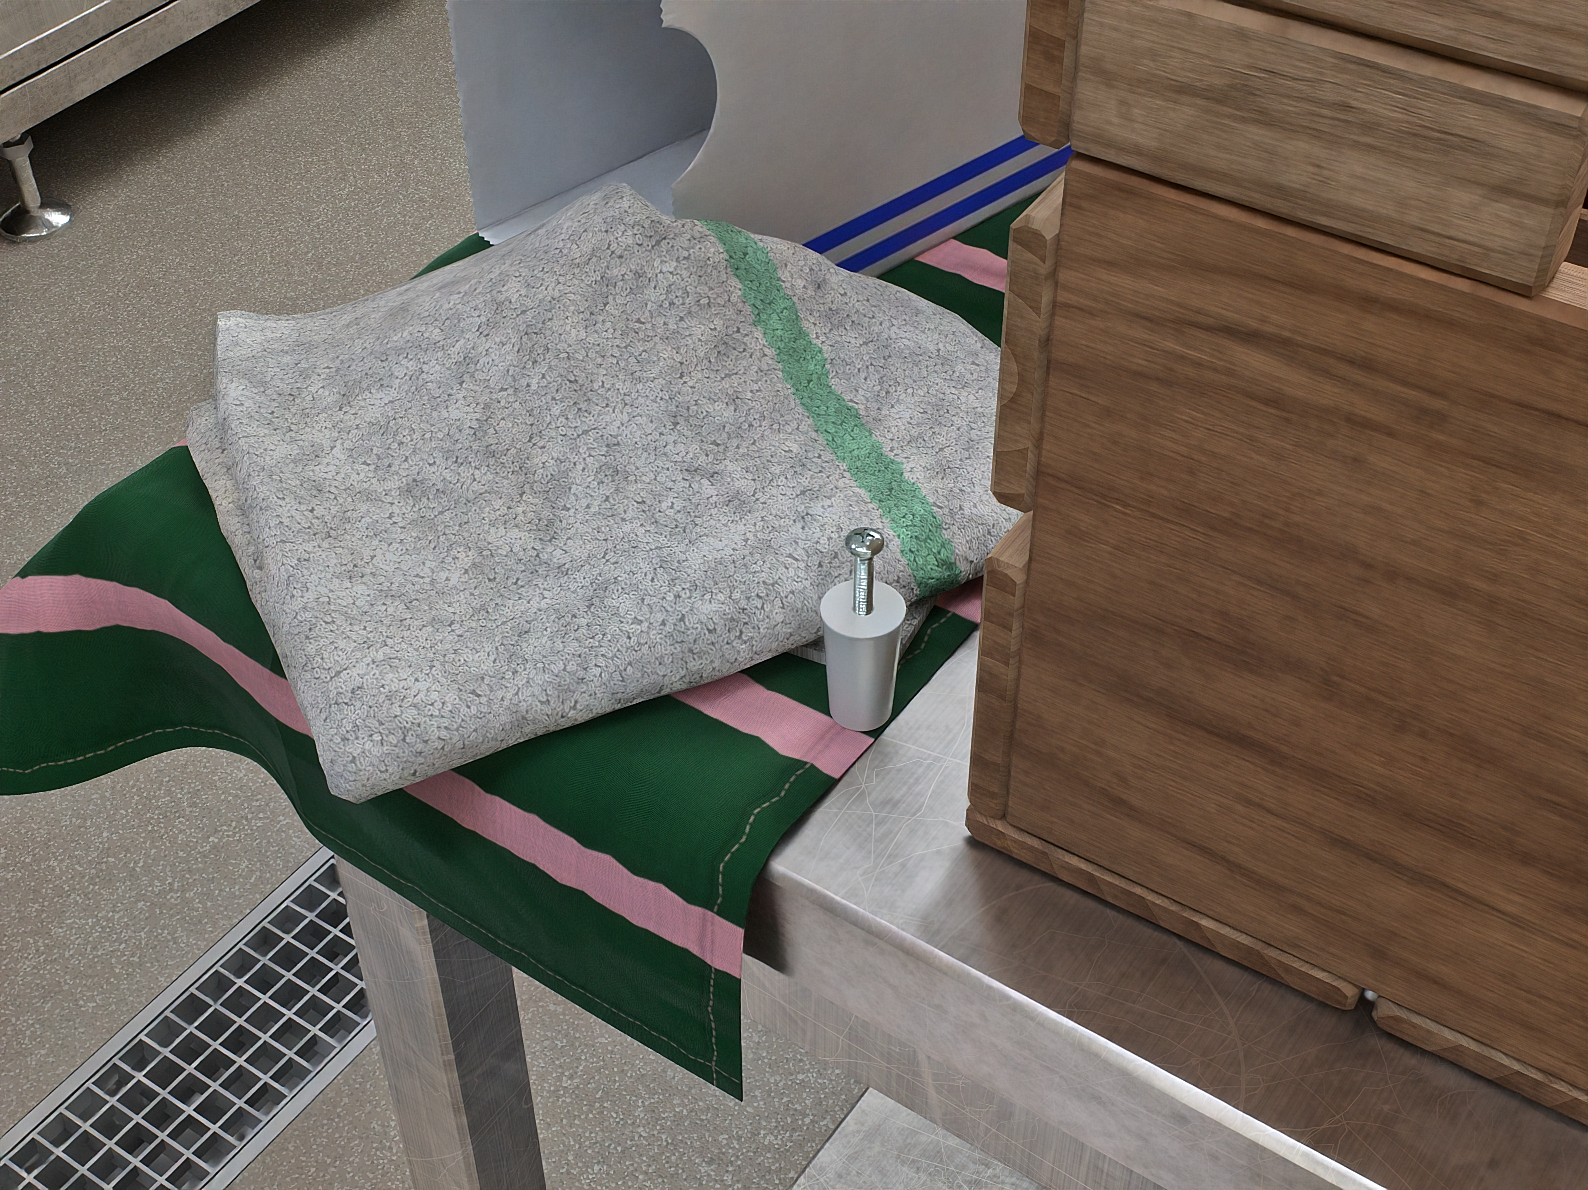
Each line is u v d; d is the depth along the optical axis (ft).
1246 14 1.117
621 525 1.794
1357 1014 1.545
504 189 2.284
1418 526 1.247
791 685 1.790
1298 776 1.424
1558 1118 1.480
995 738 1.576
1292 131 1.138
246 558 1.848
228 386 1.947
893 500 1.823
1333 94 1.112
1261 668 1.384
